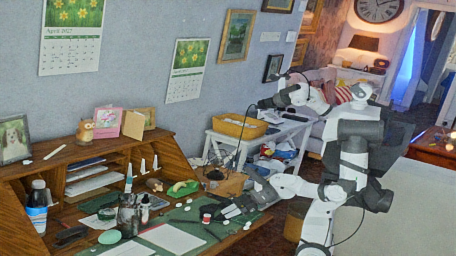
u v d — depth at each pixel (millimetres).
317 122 5168
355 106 1985
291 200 4134
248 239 3402
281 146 3997
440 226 2854
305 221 2158
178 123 2967
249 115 3604
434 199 2834
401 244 2986
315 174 4808
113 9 2203
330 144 1979
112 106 2440
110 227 1994
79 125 2102
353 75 6891
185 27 2669
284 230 3495
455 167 4676
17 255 1812
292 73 5640
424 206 2868
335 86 6451
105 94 2368
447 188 2792
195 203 2322
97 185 2177
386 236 3017
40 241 1745
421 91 9300
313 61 6592
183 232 2034
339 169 2013
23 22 1865
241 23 3083
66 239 1857
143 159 2387
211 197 2411
